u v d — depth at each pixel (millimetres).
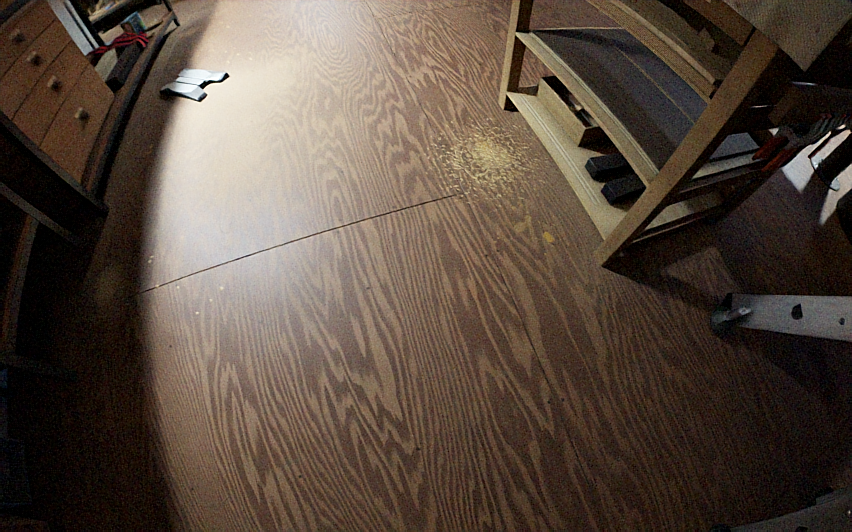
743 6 253
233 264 883
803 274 836
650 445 665
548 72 1226
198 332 798
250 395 733
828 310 425
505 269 866
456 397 736
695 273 850
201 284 858
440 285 851
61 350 753
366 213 943
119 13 2246
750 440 636
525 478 653
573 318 808
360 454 682
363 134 1076
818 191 1002
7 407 631
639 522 584
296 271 872
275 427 702
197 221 950
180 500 602
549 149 929
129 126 1210
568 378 747
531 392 736
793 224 924
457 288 847
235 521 594
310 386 747
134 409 696
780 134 381
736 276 842
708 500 584
